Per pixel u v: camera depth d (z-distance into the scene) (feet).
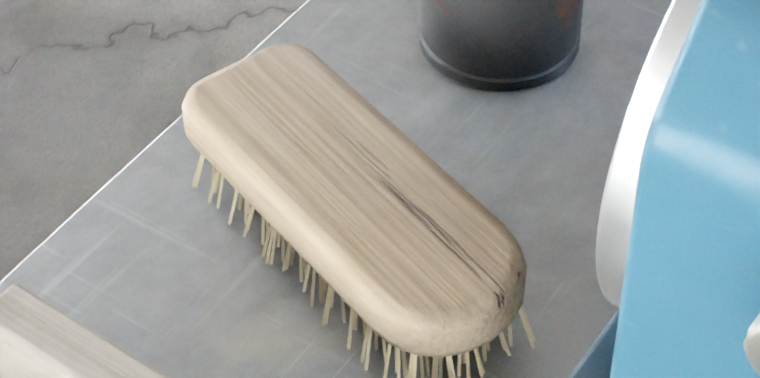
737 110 1.458
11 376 1.864
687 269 1.559
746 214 1.471
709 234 1.513
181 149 2.239
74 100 6.315
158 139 2.253
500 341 2.001
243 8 6.684
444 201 1.954
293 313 2.036
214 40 6.548
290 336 2.010
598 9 2.435
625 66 2.346
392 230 1.923
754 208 1.462
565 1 2.233
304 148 2.019
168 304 2.048
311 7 2.445
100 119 6.238
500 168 2.206
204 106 2.074
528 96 2.304
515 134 2.251
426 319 1.835
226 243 2.118
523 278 1.889
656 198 1.525
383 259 1.891
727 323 1.573
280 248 2.111
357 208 1.948
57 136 6.177
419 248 1.902
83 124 6.220
